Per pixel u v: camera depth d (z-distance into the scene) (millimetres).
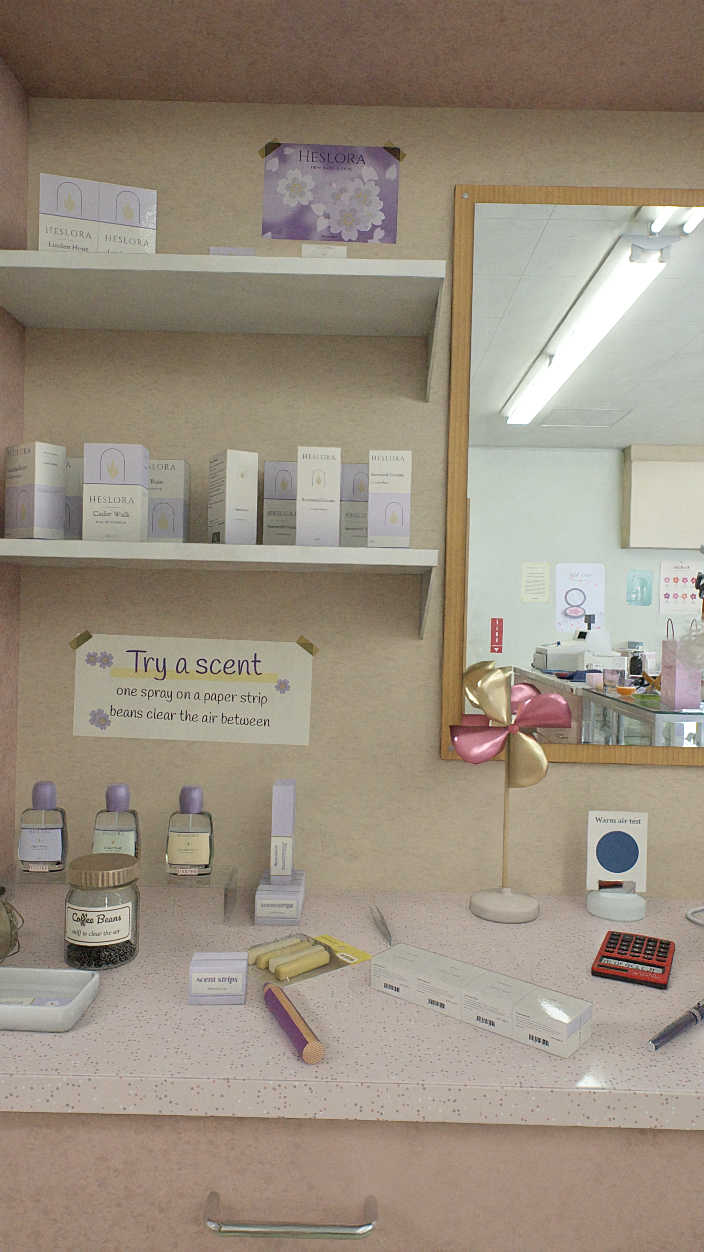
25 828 980
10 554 896
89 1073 646
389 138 1082
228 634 1088
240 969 762
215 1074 648
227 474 953
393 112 1082
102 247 972
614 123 1081
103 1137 658
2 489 1028
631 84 1028
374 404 1085
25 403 1087
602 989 814
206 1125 658
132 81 1046
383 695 1087
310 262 892
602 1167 657
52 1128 659
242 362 1085
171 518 1030
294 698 1087
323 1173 658
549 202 1070
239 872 1090
